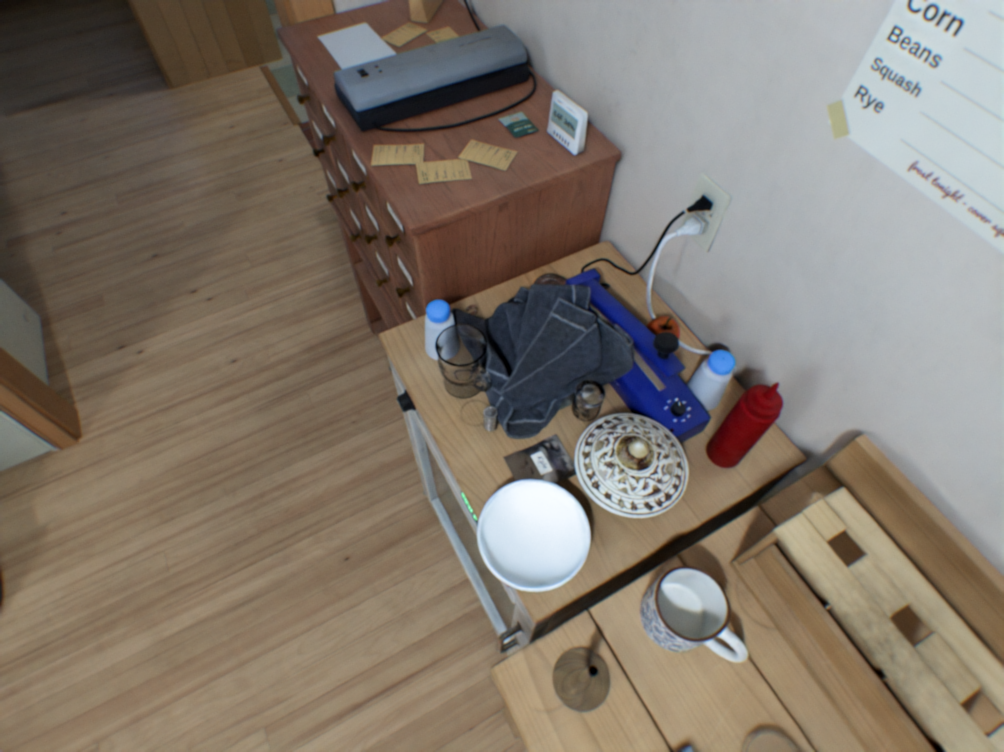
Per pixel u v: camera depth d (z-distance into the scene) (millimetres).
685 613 728
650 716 674
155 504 1751
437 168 967
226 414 1923
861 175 656
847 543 783
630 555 815
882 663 556
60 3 3538
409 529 1709
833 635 666
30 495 1765
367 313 2004
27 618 1569
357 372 2014
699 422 877
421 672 1500
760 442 912
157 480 1794
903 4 545
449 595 1606
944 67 536
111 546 1679
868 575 602
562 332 943
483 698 1467
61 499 1759
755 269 866
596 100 1043
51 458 1834
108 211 2474
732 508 931
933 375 677
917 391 704
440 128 1027
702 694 685
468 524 1133
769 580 745
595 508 853
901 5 547
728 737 660
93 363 2037
